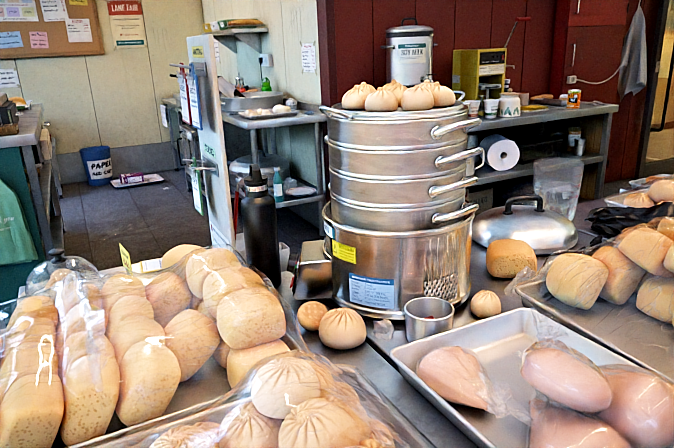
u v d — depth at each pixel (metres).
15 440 0.653
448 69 3.462
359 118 0.926
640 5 3.918
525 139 3.635
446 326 0.920
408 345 0.864
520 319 0.960
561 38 3.705
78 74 5.025
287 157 3.960
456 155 0.916
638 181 2.174
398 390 0.825
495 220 1.363
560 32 3.704
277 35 3.703
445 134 0.908
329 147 1.027
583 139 3.497
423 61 2.906
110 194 4.798
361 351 0.933
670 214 1.301
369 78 3.227
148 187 4.983
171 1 5.205
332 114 0.981
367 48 3.167
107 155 5.099
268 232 1.125
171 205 4.380
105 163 5.092
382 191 0.951
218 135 1.159
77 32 4.915
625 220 1.360
